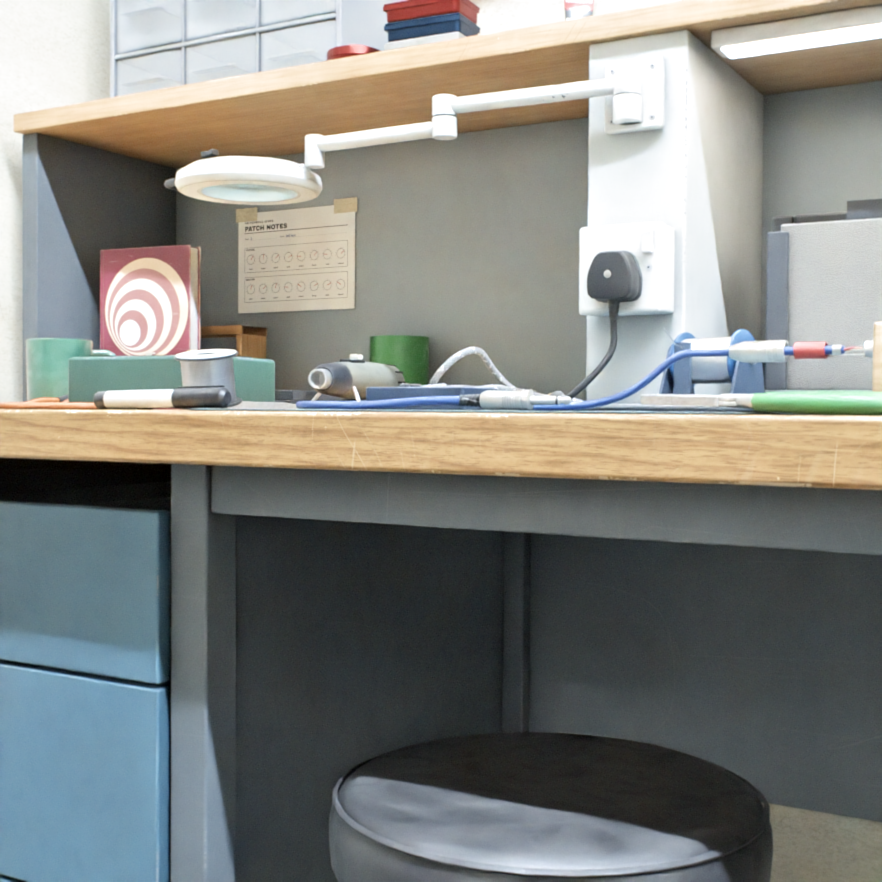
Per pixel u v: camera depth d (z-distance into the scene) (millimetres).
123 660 1028
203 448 928
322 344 1731
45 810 1079
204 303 1840
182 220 1859
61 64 1749
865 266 1164
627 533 814
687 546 1429
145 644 1015
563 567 1510
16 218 1683
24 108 1692
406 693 1328
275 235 1766
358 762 1247
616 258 1131
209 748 1001
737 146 1319
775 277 1195
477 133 1599
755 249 1389
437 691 1388
